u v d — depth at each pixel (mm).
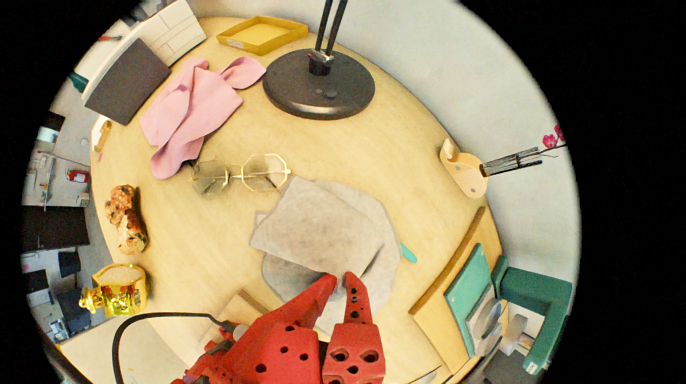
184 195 190
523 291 80
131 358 457
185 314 79
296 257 140
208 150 186
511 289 109
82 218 1021
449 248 183
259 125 182
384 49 128
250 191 187
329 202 160
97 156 193
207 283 196
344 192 172
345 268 119
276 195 187
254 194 187
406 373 197
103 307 100
